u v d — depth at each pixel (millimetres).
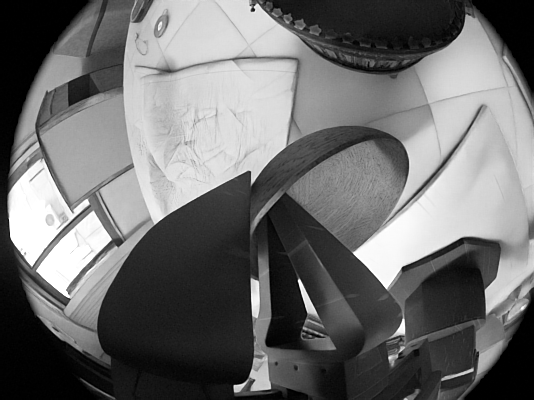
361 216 140
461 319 67
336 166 124
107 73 328
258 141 170
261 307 58
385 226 153
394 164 95
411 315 138
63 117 149
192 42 132
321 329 325
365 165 116
